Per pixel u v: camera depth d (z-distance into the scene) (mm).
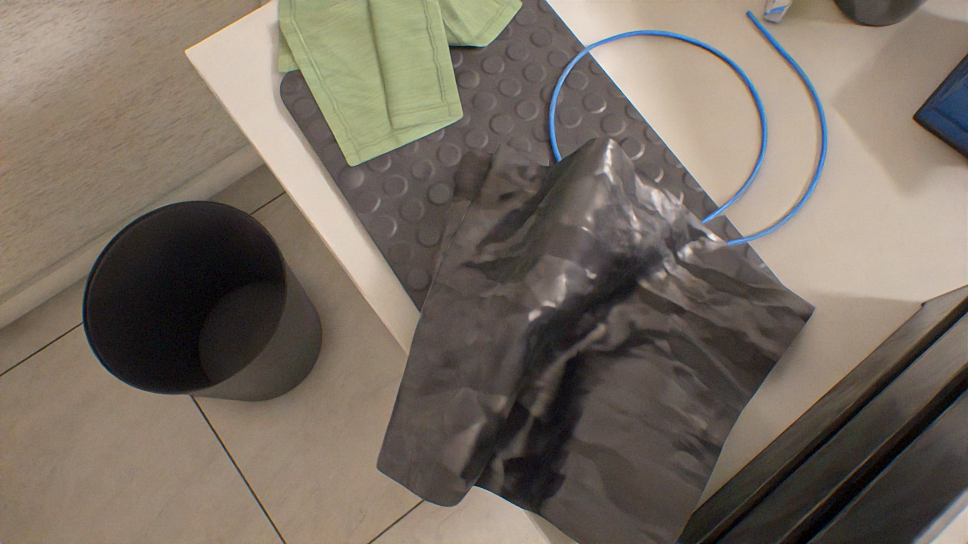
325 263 1151
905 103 438
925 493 192
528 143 419
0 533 1005
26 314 1113
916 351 328
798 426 348
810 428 330
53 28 755
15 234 971
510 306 320
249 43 444
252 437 1056
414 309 387
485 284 353
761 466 332
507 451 358
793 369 380
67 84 825
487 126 422
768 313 372
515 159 396
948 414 228
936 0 465
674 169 415
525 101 428
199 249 974
